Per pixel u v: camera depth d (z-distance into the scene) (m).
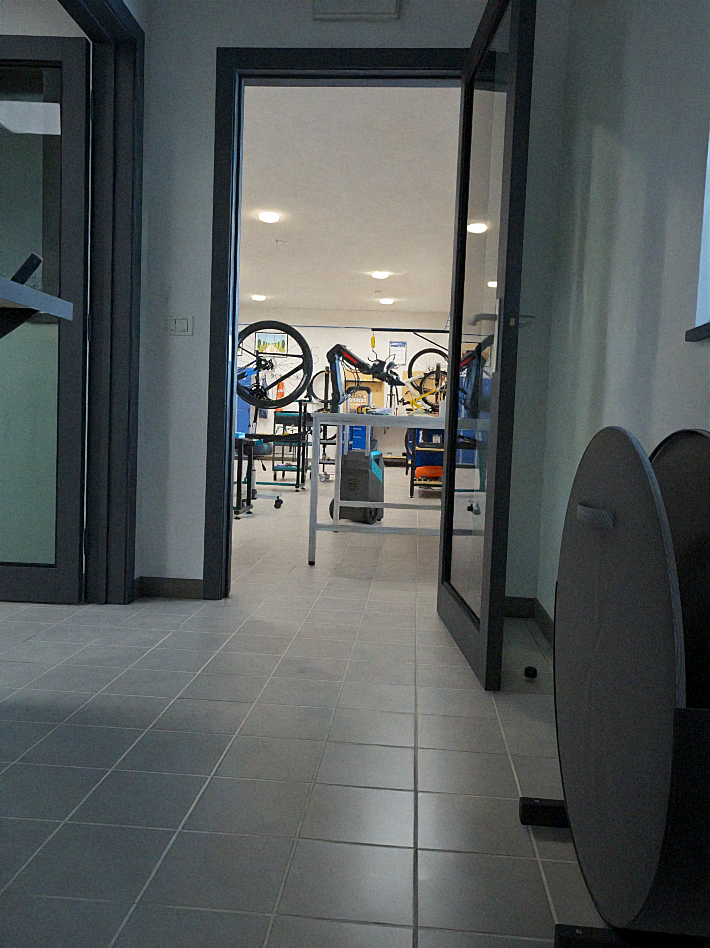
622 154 1.984
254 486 6.694
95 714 1.866
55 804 1.431
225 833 1.350
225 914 1.131
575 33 2.737
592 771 1.194
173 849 1.295
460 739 1.797
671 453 1.285
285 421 9.772
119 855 1.272
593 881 1.192
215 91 2.998
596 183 2.273
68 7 2.619
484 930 1.118
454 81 2.990
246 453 6.540
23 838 1.314
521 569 3.006
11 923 1.098
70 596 2.924
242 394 5.871
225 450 3.073
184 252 3.042
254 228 9.367
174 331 3.053
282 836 1.347
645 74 1.808
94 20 2.671
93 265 2.901
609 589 1.141
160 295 3.059
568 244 2.670
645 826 0.941
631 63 1.941
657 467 1.356
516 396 2.971
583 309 2.370
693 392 1.390
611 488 1.158
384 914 1.145
